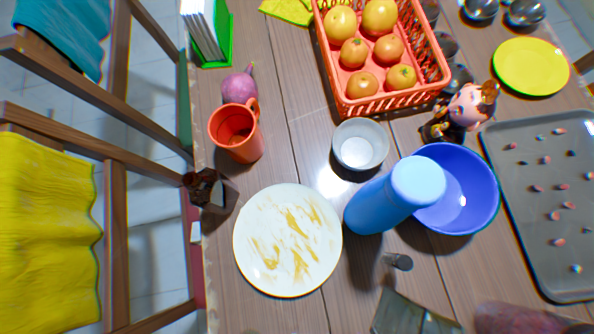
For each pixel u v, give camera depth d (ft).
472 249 1.382
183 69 3.032
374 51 1.687
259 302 1.375
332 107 1.692
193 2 1.485
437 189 0.647
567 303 1.281
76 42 1.760
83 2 1.840
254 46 1.883
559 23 4.654
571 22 4.644
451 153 1.344
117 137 4.556
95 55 1.916
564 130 1.505
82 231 1.418
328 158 1.589
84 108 4.787
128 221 4.089
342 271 1.393
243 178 1.587
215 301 1.391
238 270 1.430
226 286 1.409
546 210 1.405
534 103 1.607
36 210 1.271
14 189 1.187
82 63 1.768
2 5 5.756
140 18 2.604
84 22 1.889
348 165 1.521
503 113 1.600
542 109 1.591
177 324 3.602
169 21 5.287
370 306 1.334
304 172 1.573
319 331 1.316
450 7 1.870
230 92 1.536
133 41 5.191
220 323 1.357
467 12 1.740
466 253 1.379
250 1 2.016
